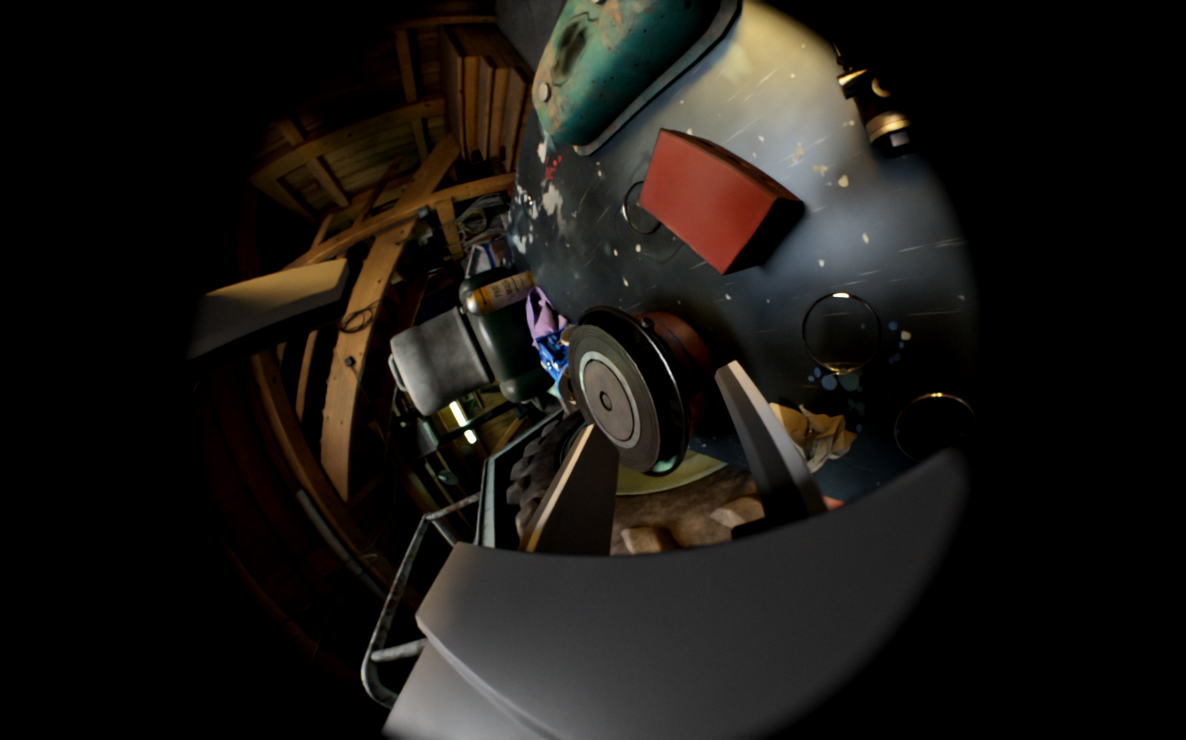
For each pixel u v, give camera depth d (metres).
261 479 0.807
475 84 0.976
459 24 0.625
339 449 1.273
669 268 0.192
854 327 0.083
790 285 0.110
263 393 0.850
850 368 0.092
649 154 0.139
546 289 0.486
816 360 0.110
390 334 2.102
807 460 0.106
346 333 1.295
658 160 0.095
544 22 0.556
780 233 0.095
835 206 0.065
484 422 4.198
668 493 0.382
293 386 2.156
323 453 1.206
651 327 0.146
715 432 0.233
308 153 0.855
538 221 0.363
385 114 1.078
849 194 0.056
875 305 0.068
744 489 0.289
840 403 0.104
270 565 0.600
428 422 2.753
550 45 0.084
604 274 0.282
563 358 0.323
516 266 0.607
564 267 0.366
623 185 0.180
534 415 4.815
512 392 0.633
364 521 1.532
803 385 0.127
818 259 0.087
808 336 0.112
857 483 0.100
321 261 1.147
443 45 0.712
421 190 1.491
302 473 0.976
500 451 0.967
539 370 0.651
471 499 0.673
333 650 0.595
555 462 0.716
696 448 0.277
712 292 0.166
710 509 0.292
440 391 0.604
